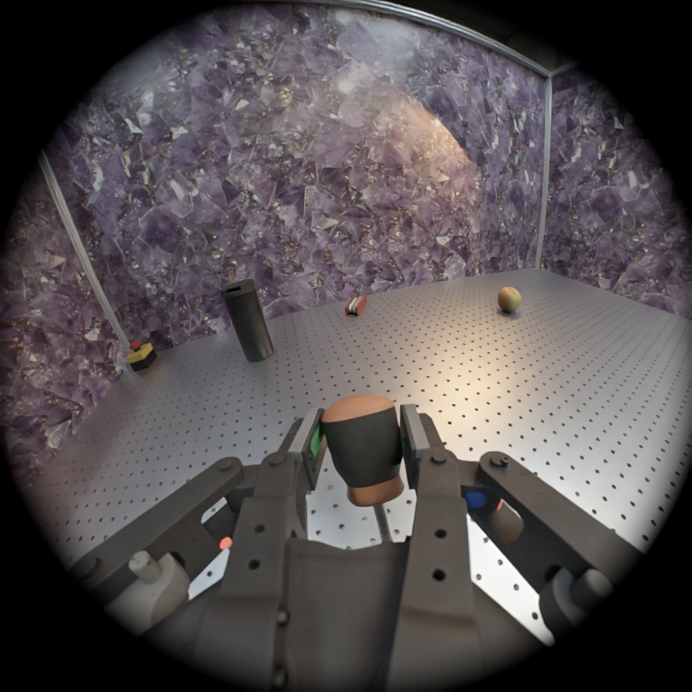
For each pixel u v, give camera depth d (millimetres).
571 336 389
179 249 498
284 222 562
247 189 486
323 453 100
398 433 90
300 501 69
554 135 553
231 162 435
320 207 569
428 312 580
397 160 548
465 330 479
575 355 333
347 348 479
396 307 631
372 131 486
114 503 185
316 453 87
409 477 75
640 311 427
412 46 357
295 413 336
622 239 483
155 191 399
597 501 132
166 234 465
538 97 488
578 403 243
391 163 549
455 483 51
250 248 568
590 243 610
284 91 372
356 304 616
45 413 242
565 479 165
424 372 379
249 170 462
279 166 480
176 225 465
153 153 350
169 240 476
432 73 410
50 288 289
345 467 83
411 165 564
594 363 301
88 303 406
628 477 135
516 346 397
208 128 369
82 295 385
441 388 340
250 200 504
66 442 270
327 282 685
